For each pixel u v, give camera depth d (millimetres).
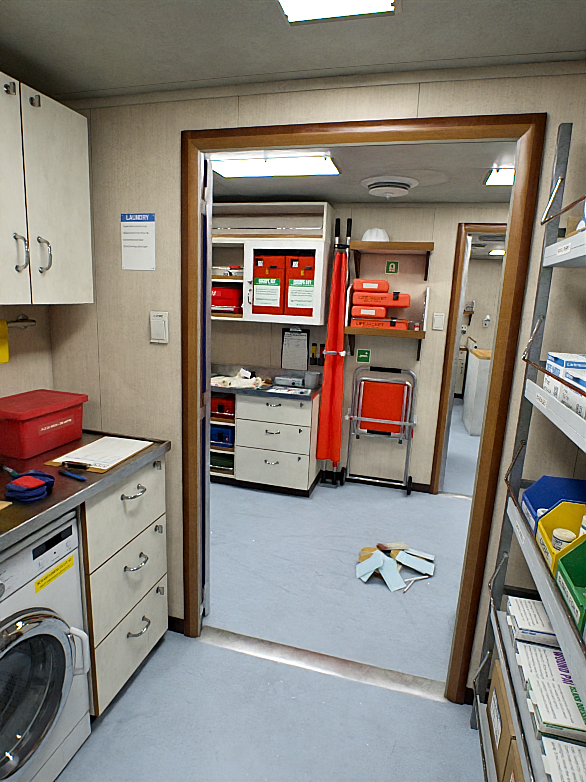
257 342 3823
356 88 1448
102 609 1497
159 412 1865
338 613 2223
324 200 3376
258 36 1241
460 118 1374
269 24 1182
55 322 1922
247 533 2936
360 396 3569
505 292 1436
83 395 1781
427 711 1698
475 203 3192
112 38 1274
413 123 1411
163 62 1405
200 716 1640
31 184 1416
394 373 3567
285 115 1521
